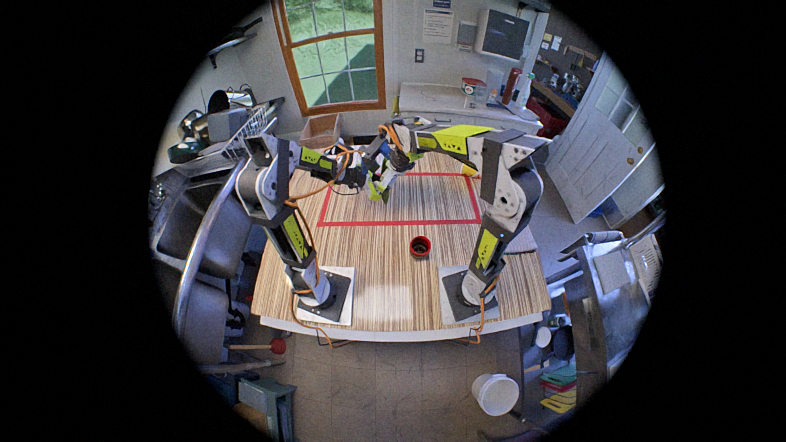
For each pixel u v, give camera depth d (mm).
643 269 391
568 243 1469
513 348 1015
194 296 400
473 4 707
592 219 1640
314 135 1453
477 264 347
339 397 832
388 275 565
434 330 478
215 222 550
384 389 890
